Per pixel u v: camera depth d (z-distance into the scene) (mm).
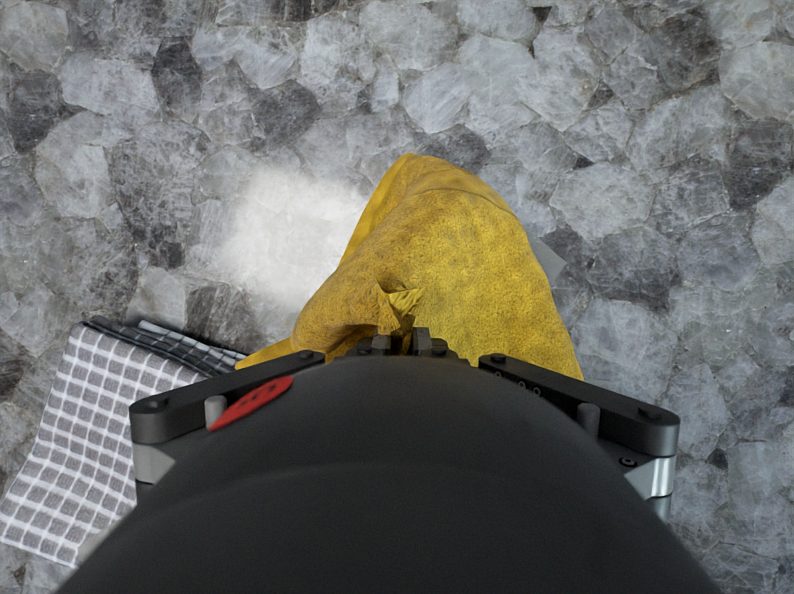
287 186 327
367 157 321
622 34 302
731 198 304
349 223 325
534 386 126
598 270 314
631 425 104
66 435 289
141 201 336
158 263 339
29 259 346
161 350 298
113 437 283
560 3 304
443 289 226
